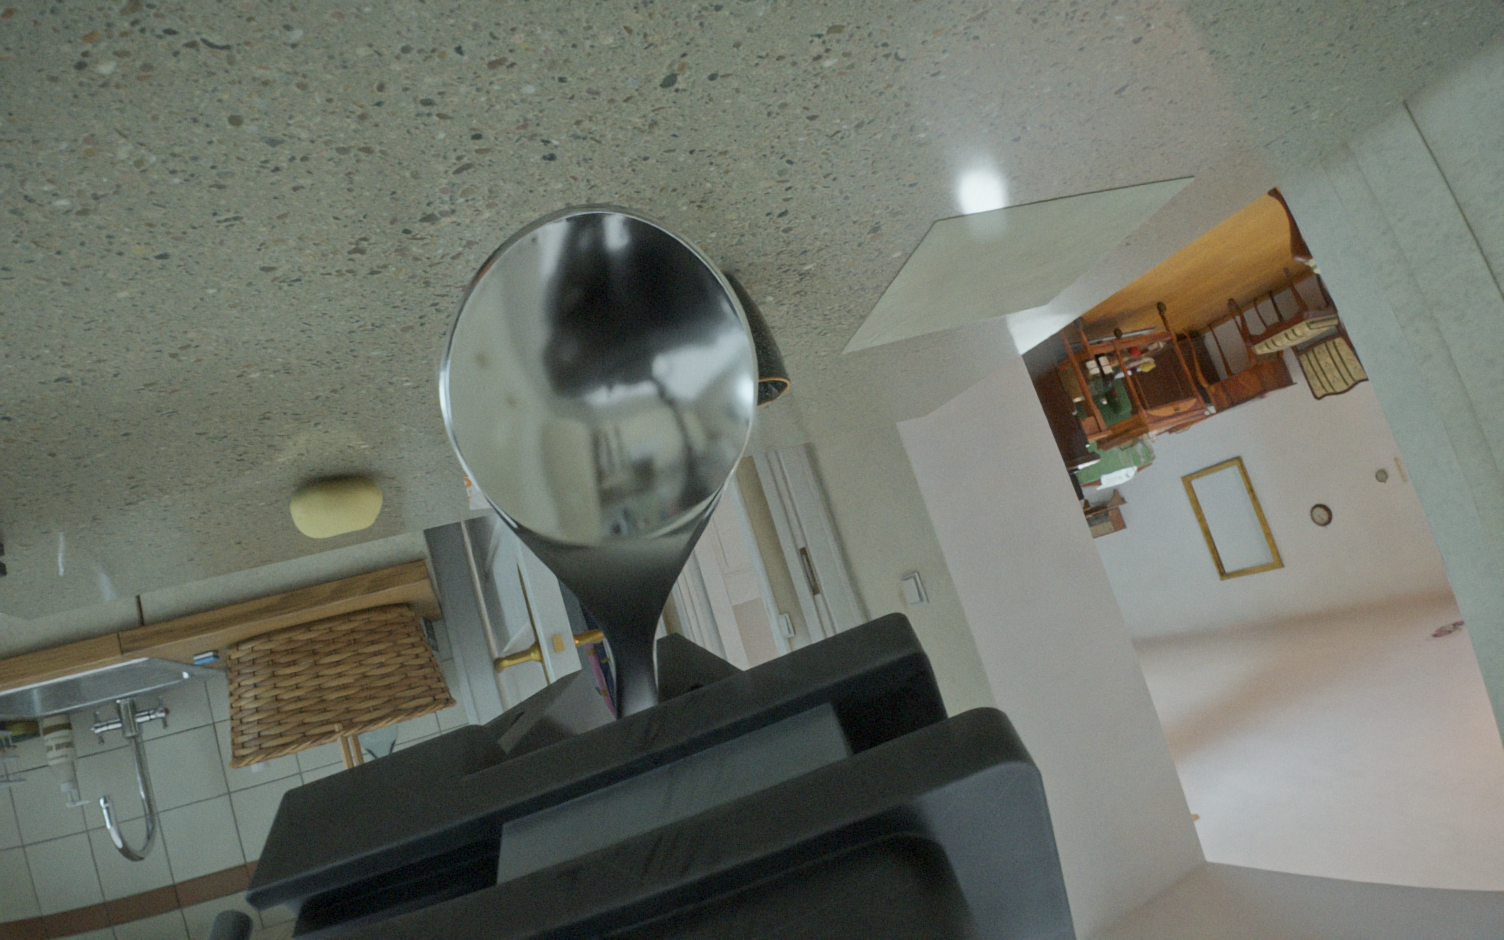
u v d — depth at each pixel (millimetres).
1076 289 888
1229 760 3603
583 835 82
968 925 66
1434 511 853
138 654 1105
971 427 1923
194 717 1568
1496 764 2430
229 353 449
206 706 1583
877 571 2075
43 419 436
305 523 688
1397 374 864
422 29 279
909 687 88
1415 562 5050
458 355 108
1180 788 1835
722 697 89
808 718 86
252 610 1164
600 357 123
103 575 760
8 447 449
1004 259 717
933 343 922
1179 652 6414
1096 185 617
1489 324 685
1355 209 799
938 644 1887
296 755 1622
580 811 85
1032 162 545
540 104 341
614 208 106
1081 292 907
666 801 83
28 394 404
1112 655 1874
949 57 399
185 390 470
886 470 1929
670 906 72
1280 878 1581
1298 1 428
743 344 120
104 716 1503
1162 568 7125
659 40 326
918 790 71
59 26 213
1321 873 2293
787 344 761
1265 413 5903
